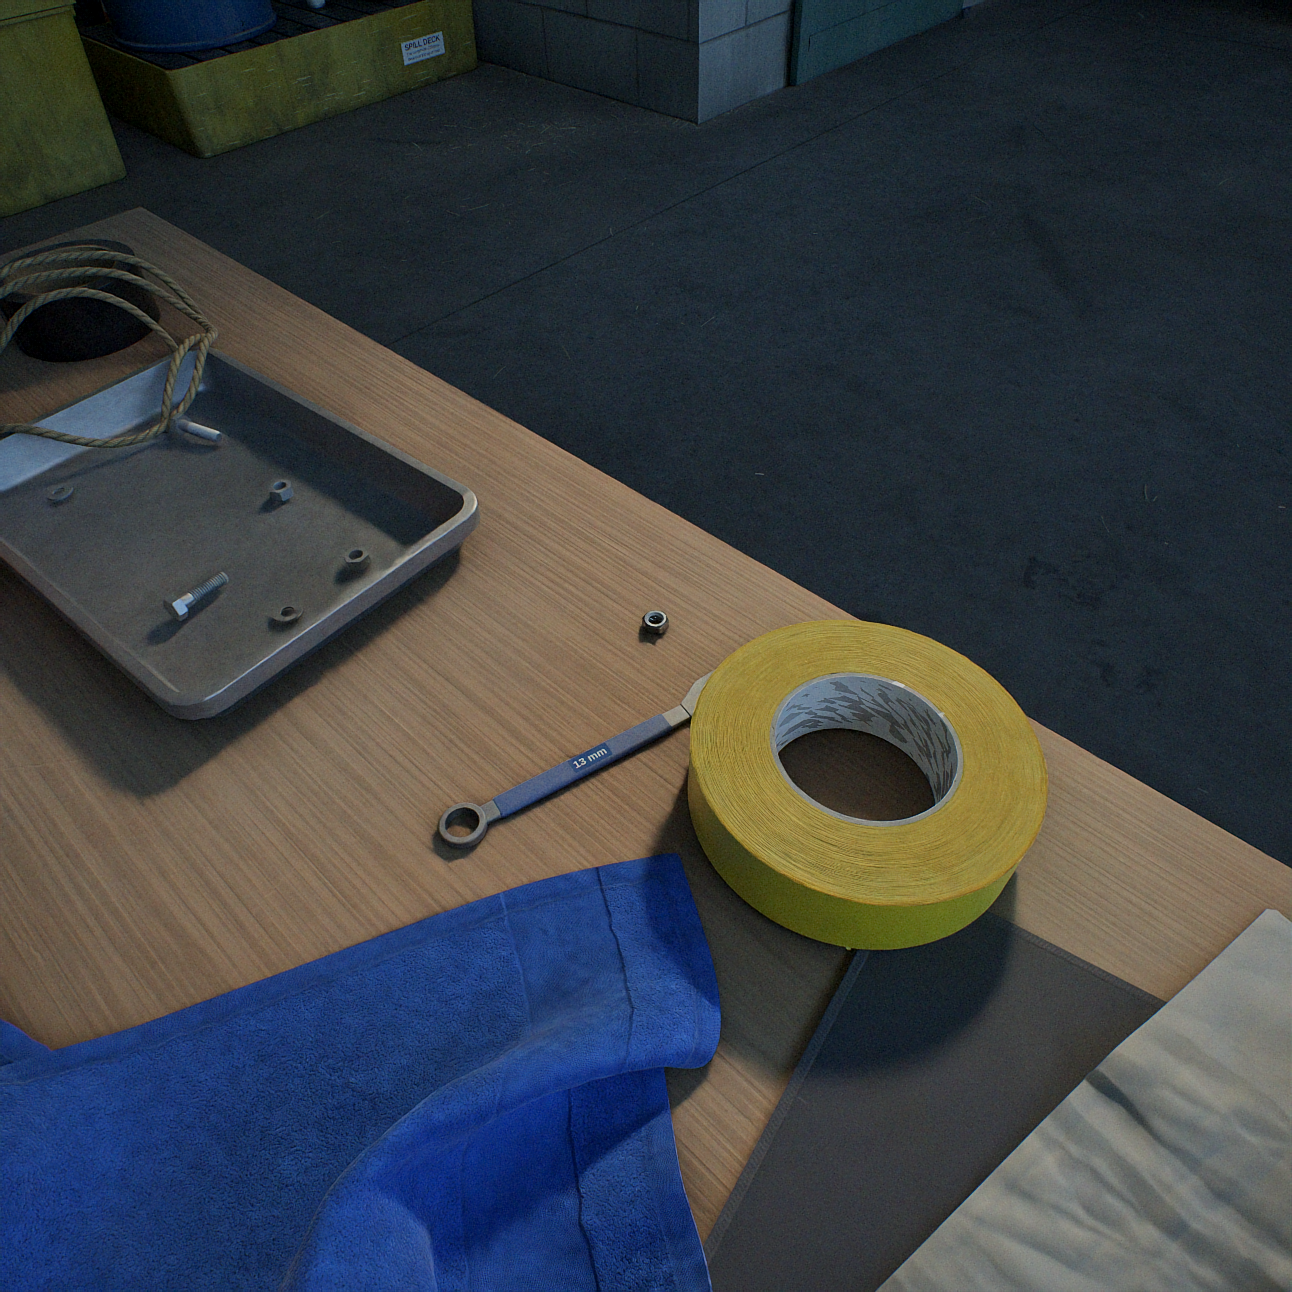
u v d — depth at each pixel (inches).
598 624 19.61
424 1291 10.89
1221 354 86.83
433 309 97.66
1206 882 15.21
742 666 16.46
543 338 92.90
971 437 79.40
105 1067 13.63
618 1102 13.16
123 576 21.06
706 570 20.62
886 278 98.94
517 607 20.03
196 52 125.07
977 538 70.73
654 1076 13.38
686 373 87.68
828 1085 13.21
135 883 15.85
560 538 21.51
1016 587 67.05
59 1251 12.01
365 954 14.77
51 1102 13.05
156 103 127.73
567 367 89.09
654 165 121.79
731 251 104.39
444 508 21.57
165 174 125.30
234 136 129.54
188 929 15.25
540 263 103.96
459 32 145.68
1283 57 142.10
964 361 87.48
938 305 94.72
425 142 130.06
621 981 14.04
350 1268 10.59
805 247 104.45
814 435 80.35
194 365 25.71
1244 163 115.96
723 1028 13.89
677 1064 13.13
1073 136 123.70
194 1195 12.54
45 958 14.99
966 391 84.11
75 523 22.40
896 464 77.22
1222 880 15.22
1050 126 126.36
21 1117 12.67
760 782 14.76
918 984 14.14
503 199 116.07
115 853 16.26
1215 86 134.62
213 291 30.34
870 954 14.48
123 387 24.60
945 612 65.61
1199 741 57.48
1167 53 145.15
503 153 126.35
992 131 125.84
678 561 20.85
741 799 14.54
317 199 117.98
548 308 96.99
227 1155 12.87
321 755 17.54
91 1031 14.17
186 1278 11.84
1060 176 115.16
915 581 67.81
